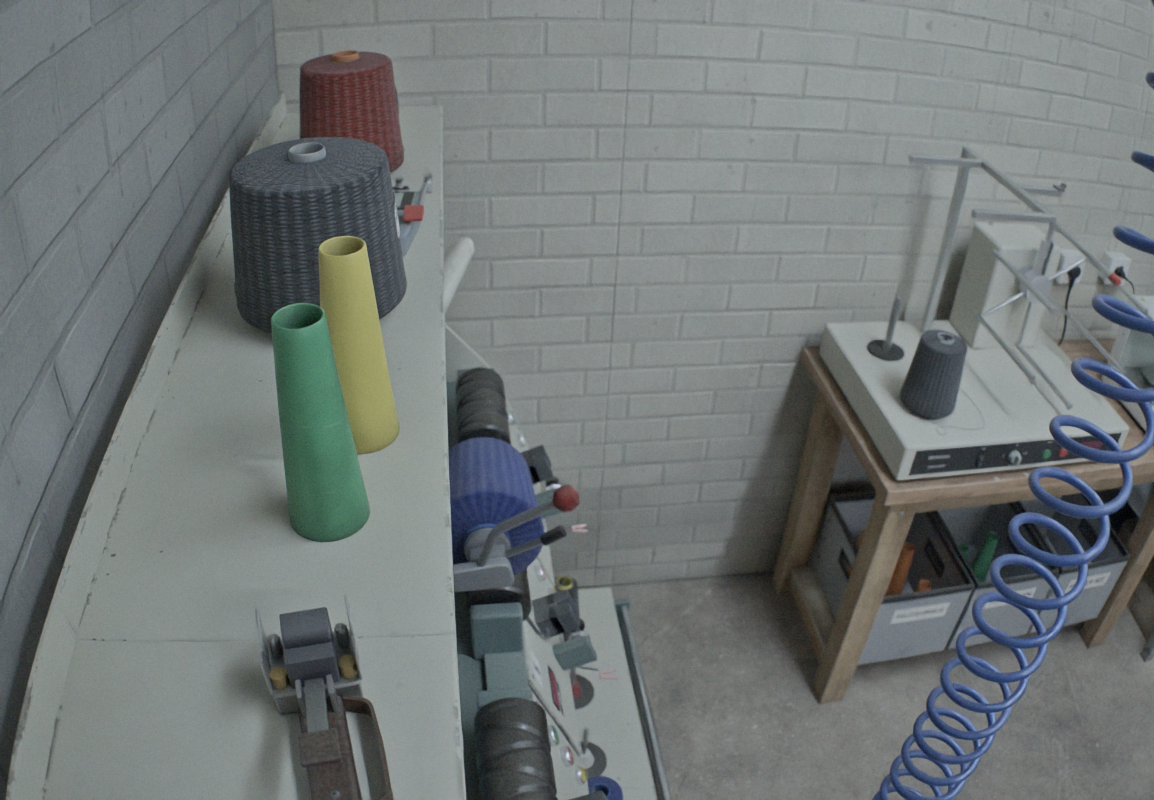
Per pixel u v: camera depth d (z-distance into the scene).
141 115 0.887
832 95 1.842
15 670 0.545
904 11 1.741
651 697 2.298
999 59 1.822
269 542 0.636
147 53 0.889
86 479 0.734
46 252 0.656
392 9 1.627
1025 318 1.946
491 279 2.001
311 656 0.502
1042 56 1.823
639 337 2.140
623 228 1.970
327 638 0.522
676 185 1.926
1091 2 1.740
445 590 0.609
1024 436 1.768
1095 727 2.152
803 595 2.451
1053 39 1.798
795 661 2.402
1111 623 2.344
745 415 2.320
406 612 0.591
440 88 1.735
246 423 0.750
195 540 0.632
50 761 0.460
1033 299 1.901
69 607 0.539
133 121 0.862
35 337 0.636
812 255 2.070
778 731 2.211
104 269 0.795
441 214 1.107
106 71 0.768
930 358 1.731
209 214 1.193
